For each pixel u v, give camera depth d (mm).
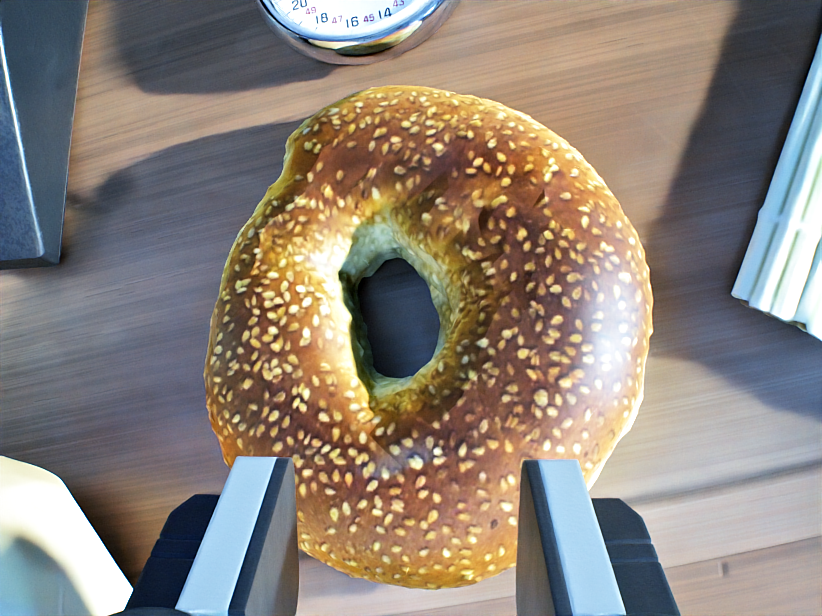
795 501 199
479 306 193
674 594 201
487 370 188
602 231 195
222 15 250
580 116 224
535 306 189
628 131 221
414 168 204
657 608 97
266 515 108
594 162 222
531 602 111
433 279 208
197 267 237
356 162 209
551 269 190
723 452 204
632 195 218
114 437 234
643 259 201
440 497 185
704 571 200
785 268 198
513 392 185
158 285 239
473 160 201
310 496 191
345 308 209
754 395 205
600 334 187
